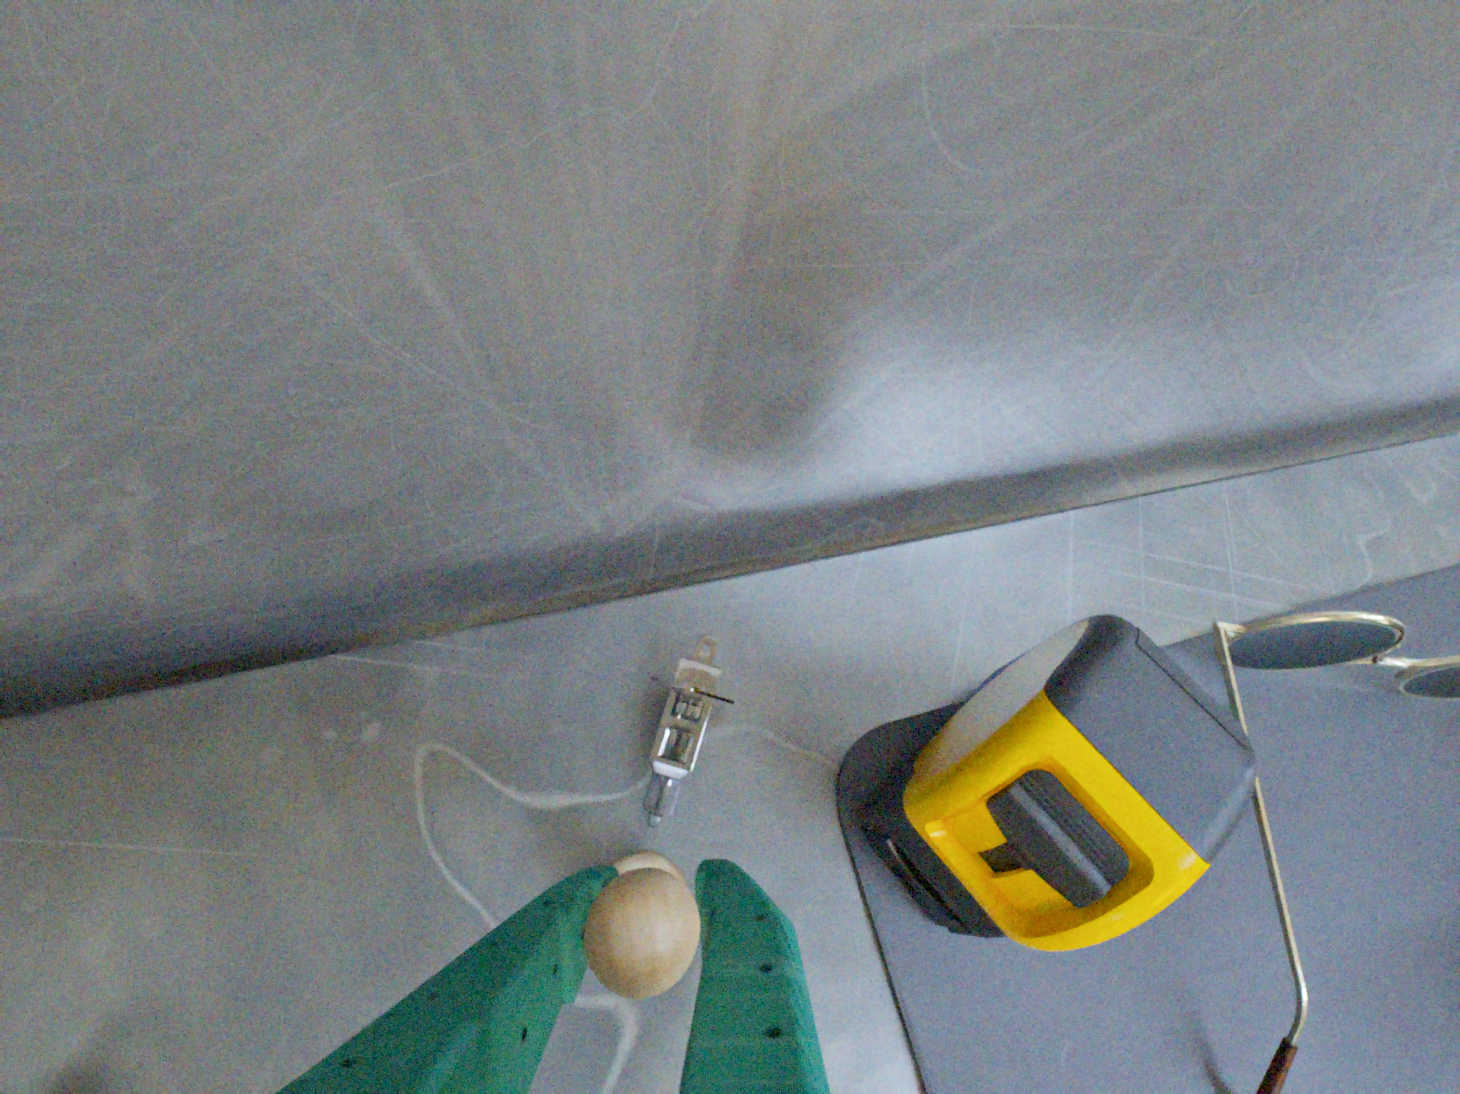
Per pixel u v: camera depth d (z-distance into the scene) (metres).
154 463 0.112
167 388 0.100
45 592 0.135
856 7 0.079
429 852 0.157
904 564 0.214
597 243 0.098
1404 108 0.119
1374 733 0.212
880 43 0.083
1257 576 0.237
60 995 0.135
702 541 0.202
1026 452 0.210
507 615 0.211
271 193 0.079
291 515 0.135
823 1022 0.154
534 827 0.163
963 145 0.100
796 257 0.111
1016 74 0.092
